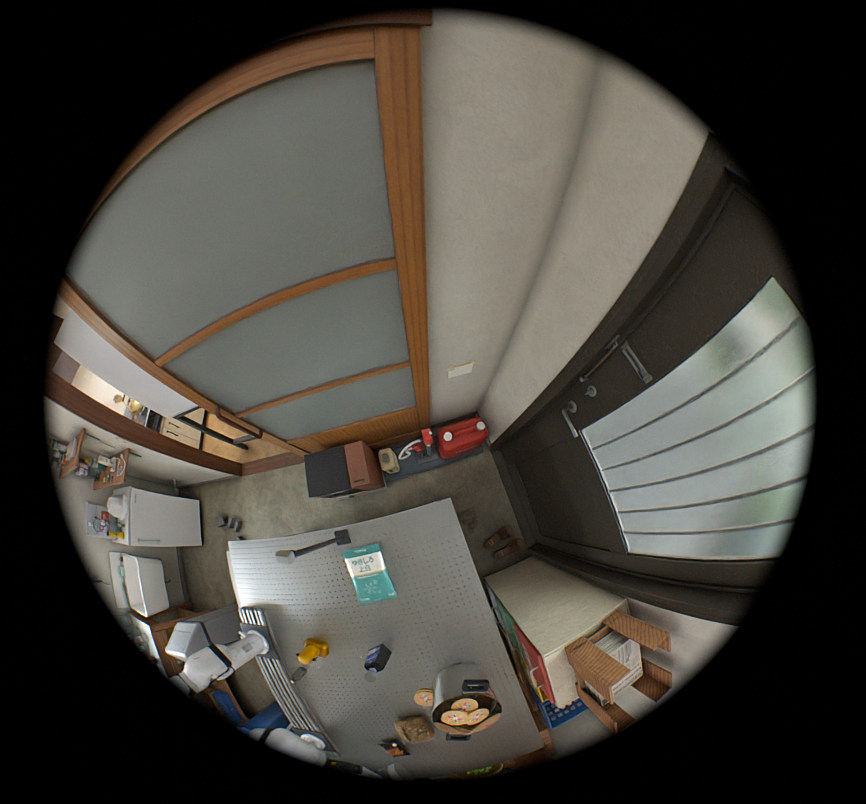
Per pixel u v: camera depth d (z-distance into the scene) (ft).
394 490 5.100
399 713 0.998
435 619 1.848
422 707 1.079
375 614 1.867
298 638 1.551
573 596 1.952
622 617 1.093
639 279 1.019
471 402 5.119
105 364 1.109
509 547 4.202
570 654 1.020
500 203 1.338
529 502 4.440
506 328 2.941
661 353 1.191
